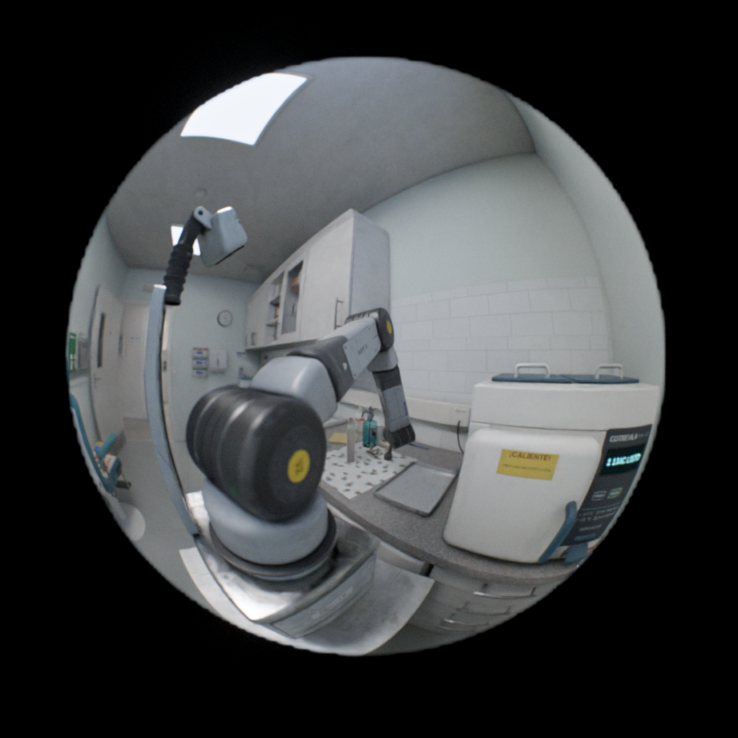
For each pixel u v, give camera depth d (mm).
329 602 94
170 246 1281
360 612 135
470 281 839
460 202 830
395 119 496
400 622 101
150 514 484
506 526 193
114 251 630
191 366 2189
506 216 659
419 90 254
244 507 105
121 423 1113
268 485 111
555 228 485
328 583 104
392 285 1184
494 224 714
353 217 971
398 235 1153
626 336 230
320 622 70
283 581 93
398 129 570
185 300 2066
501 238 701
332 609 94
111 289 844
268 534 101
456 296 888
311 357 233
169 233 1069
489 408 300
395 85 241
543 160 367
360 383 1335
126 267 1109
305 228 1617
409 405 1009
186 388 2112
